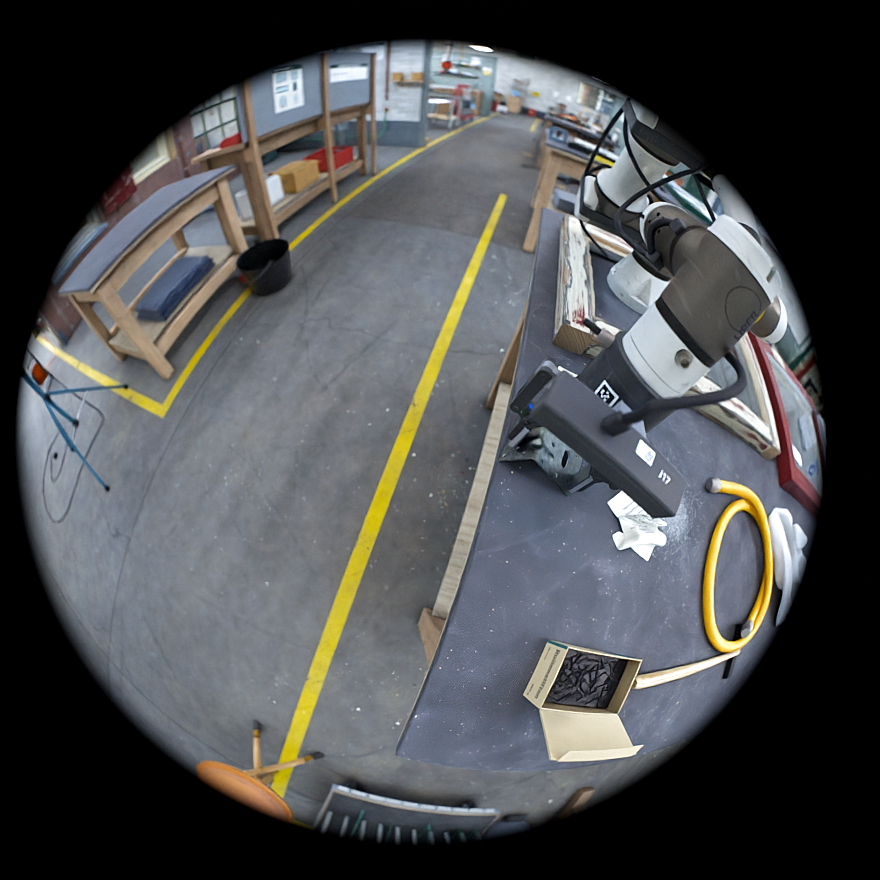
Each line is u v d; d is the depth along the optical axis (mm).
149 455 1193
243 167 1175
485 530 312
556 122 1979
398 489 1205
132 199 1487
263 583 1029
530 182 2598
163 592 953
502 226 2029
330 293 1618
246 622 959
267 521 1125
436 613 836
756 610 233
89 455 1156
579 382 179
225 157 1098
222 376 1380
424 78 1897
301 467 1220
